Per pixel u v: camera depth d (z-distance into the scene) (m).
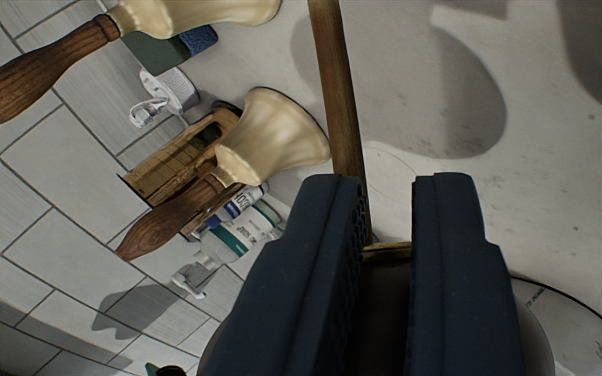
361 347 0.059
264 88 0.258
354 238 0.061
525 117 0.132
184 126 0.481
